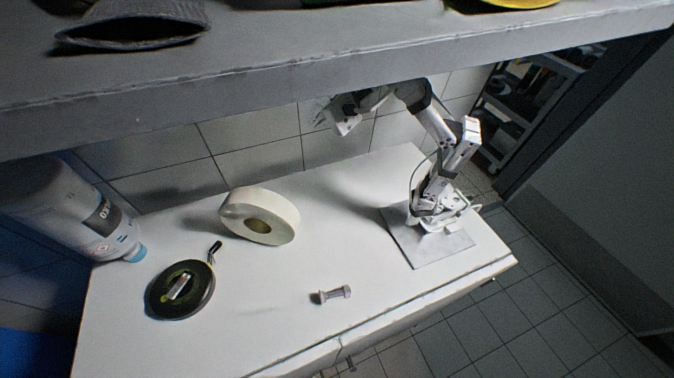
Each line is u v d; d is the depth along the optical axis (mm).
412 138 746
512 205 1621
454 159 350
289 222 419
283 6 216
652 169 997
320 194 591
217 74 144
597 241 1241
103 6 161
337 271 475
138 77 136
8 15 189
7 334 617
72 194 323
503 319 1250
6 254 511
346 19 199
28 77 133
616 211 1139
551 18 212
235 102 159
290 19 197
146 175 498
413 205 460
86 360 381
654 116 952
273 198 410
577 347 1181
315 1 207
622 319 1238
